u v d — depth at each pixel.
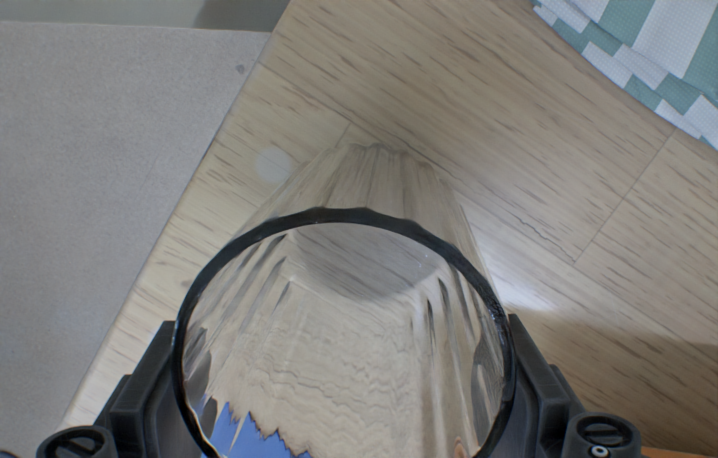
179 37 0.974
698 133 0.197
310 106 0.205
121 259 1.082
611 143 0.204
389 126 0.206
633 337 0.223
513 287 0.220
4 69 0.997
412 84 0.202
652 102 0.195
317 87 0.203
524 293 0.220
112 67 0.991
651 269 0.216
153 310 0.227
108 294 1.102
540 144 0.205
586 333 0.224
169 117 1.010
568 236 0.214
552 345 0.225
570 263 0.216
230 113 0.207
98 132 1.021
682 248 0.213
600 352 0.225
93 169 1.039
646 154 0.205
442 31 0.197
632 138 0.204
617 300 0.220
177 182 1.040
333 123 0.206
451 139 0.206
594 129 0.203
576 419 0.109
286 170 0.211
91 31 0.976
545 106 0.202
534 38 0.196
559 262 0.217
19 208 1.063
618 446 0.104
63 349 1.136
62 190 1.051
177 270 0.223
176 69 0.988
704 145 0.203
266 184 0.213
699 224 0.211
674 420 0.232
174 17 0.204
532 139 0.205
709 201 0.209
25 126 1.023
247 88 0.204
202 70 0.988
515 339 0.133
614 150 0.205
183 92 0.998
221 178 0.213
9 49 0.988
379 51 0.199
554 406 0.111
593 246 0.214
